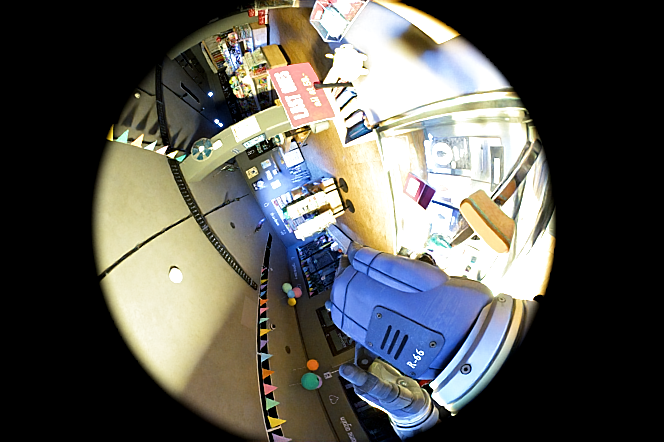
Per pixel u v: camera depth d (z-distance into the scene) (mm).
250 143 1739
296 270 5032
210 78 2048
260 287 2429
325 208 3363
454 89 74
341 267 99
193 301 773
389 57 122
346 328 68
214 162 1523
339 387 1114
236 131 1402
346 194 3089
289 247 6945
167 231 784
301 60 1143
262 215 5557
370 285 63
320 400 883
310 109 373
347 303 70
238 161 4649
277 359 1273
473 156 264
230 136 1400
